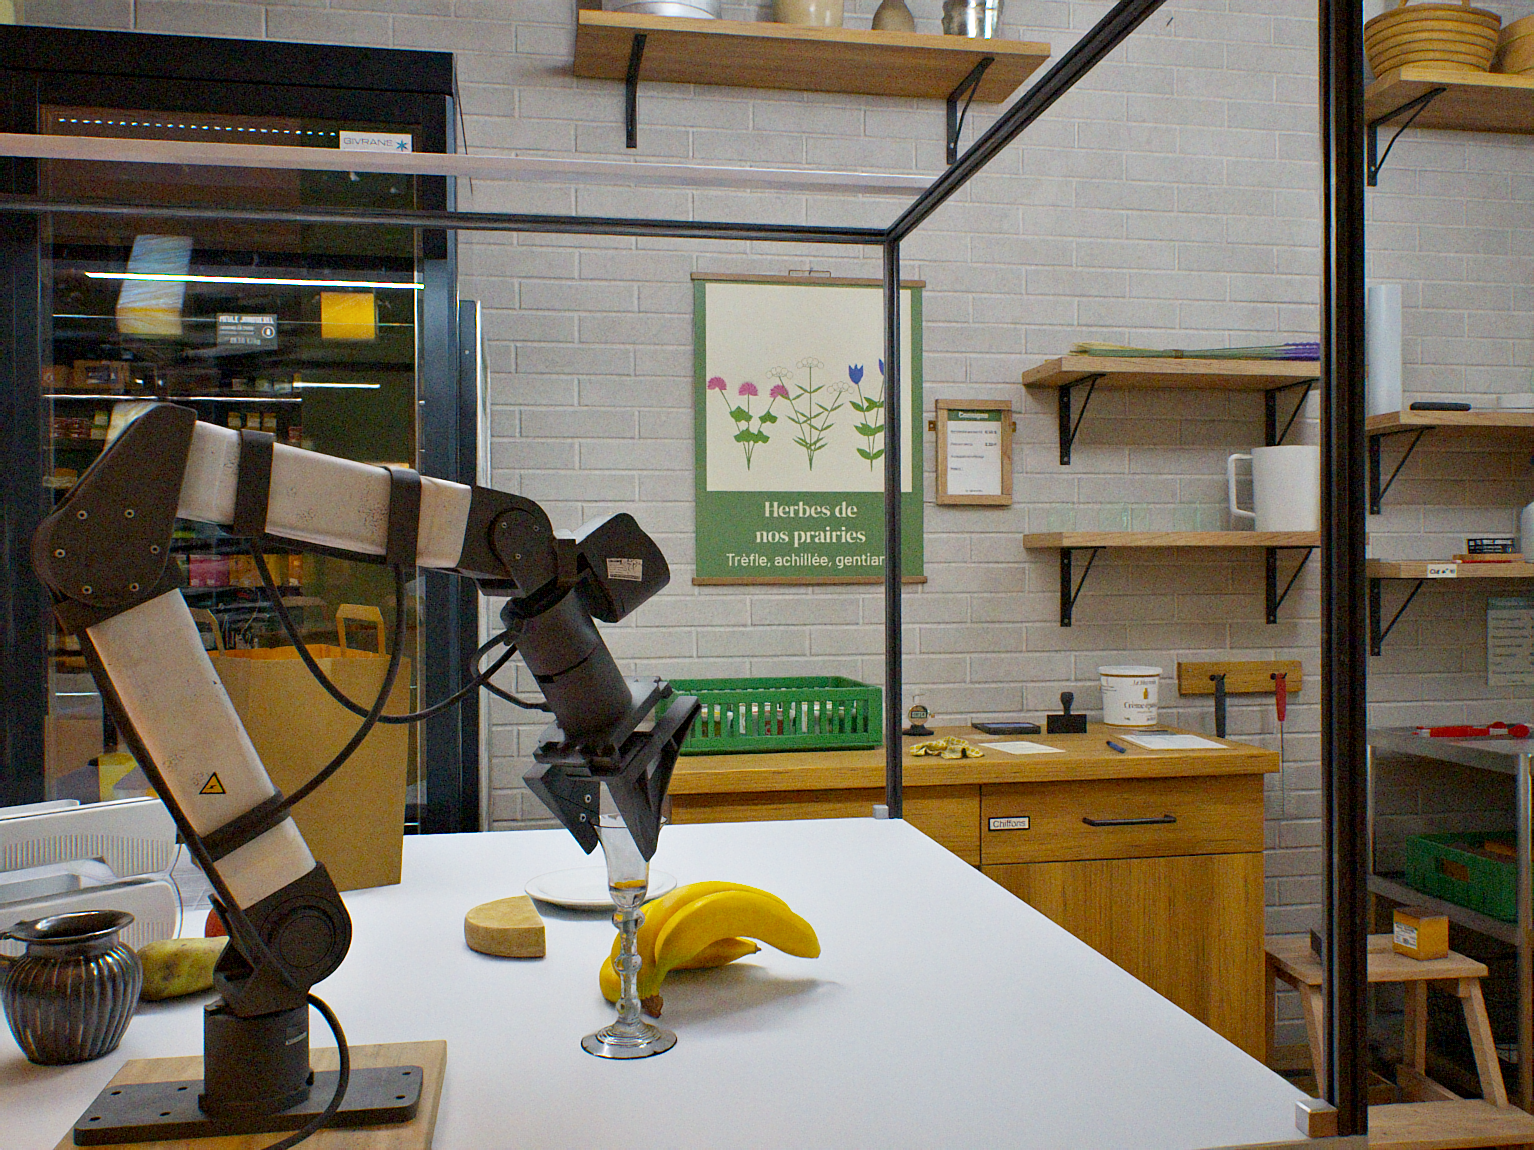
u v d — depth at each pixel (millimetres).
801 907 1401
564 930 1317
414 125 1919
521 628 906
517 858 1647
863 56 2634
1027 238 2913
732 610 2798
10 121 1816
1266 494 2870
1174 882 2437
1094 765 2387
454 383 1933
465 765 2013
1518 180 3133
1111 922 2415
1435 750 2755
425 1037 1016
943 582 2881
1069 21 2930
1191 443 2985
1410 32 2843
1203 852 2447
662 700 2616
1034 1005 1083
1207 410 2991
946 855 1651
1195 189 2985
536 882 1441
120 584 751
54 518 757
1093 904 2408
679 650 2778
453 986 1141
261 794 814
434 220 1780
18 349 1819
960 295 2886
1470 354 3111
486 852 1683
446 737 1923
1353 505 832
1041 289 2920
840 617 2840
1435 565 2838
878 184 1680
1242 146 3005
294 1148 781
